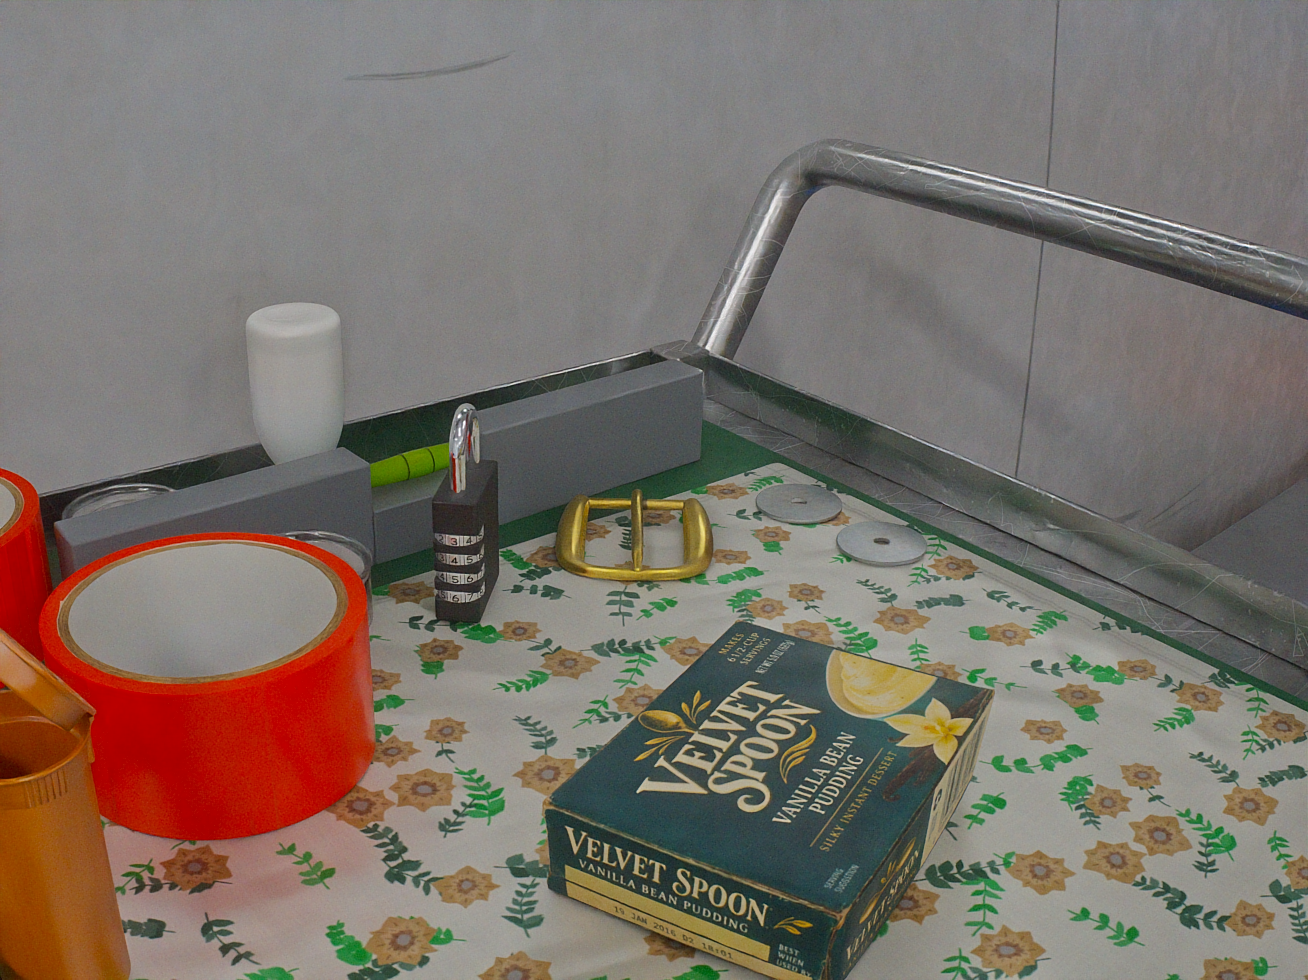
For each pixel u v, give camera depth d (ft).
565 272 2.516
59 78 1.923
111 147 1.996
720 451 2.180
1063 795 1.299
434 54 2.249
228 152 2.101
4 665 0.949
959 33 2.940
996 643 1.593
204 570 1.519
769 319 2.837
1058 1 3.124
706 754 1.215
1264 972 0.999
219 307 2.164
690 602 1.722
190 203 2.090
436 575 1.682
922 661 1.566
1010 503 1.865
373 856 1.268
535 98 2.380
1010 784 1.327
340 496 1.779
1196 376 3.996
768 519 1.939
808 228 2.830
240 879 1.232
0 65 1.870
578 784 1.194
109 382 2.095
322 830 1.305
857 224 2.910
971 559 1.803
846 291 2.946
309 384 1.844
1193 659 1.521
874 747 1.203
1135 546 1.688
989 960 1.083
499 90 2.336
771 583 1.762
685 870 1.096
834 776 1.168
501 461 1.917
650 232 2.600
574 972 1.112
